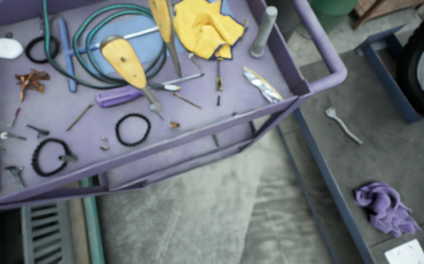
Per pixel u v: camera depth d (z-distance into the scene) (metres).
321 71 0.716
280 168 1.035
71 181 0.294
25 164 0.308
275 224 0.962
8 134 0.320
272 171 1.031
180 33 0.347
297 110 0.693
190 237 0.944
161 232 0.949
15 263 0.753
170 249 0.930
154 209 0.978
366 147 0.640
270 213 0.975
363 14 1.189
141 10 0.381
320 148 0.638
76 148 0.315
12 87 0.344
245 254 0.926
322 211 0.979
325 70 0.717
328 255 0.927
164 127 0.325
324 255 0.927
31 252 0.605
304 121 0.671
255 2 0.367
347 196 0.598
